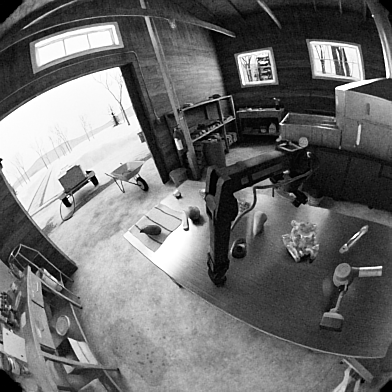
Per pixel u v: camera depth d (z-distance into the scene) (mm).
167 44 2081
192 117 3117
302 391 329
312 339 282
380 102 679
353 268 356
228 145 3672
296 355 626
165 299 1317
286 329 349
